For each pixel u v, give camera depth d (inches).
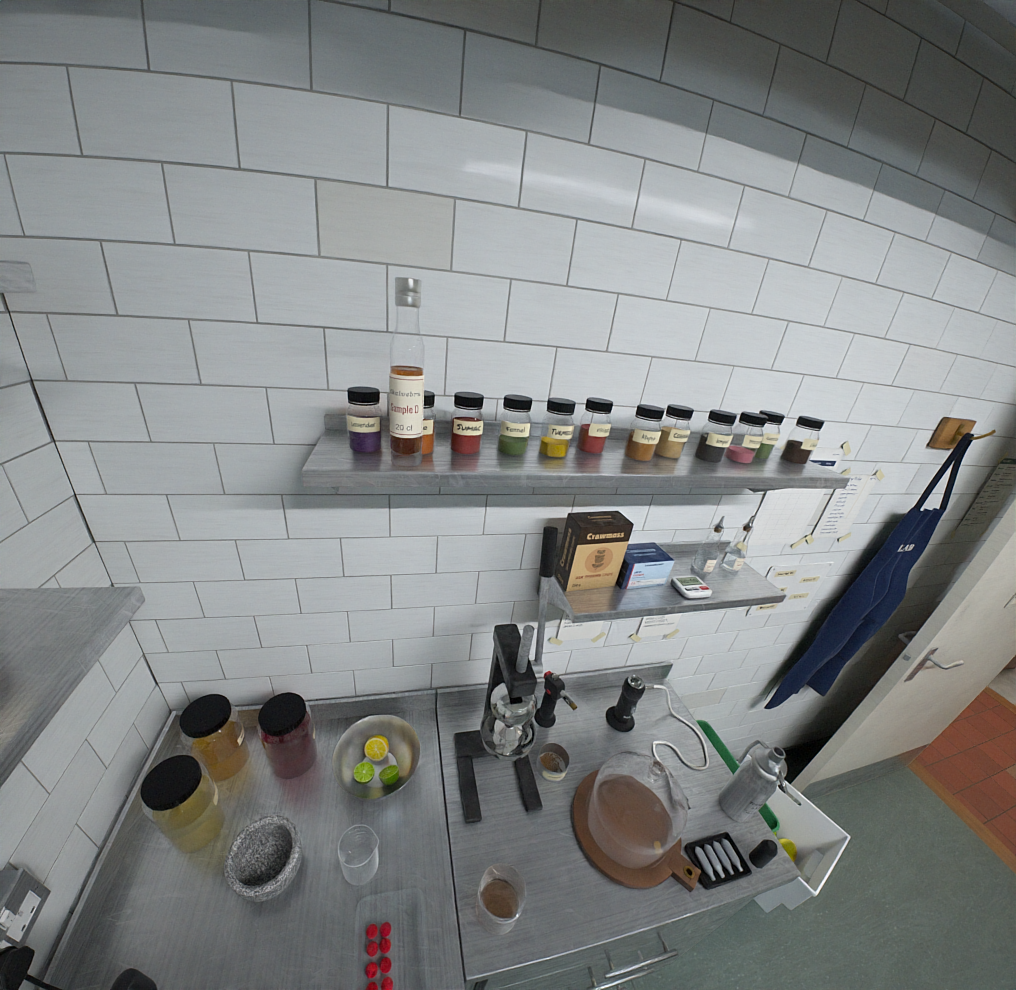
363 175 21.25
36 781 21.51
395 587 34.96
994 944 46.38
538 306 26.40
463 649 40.37
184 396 24.58
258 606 33.04
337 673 38.49
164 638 32.68
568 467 24.48
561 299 26.48
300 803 32.27
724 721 60.46
